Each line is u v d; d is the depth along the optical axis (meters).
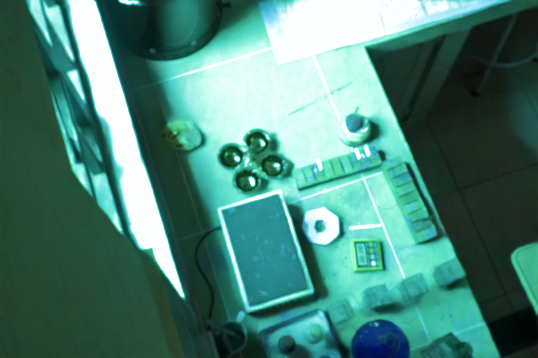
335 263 1.607
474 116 2.689
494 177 2.611
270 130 1.715
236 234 1.553
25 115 0.486
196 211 1.647
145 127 1.717
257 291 1.512
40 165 0.482
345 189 1.666
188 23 1.651
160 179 1.673
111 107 1.494
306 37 1.796
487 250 2.517
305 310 1.572
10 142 0.422
